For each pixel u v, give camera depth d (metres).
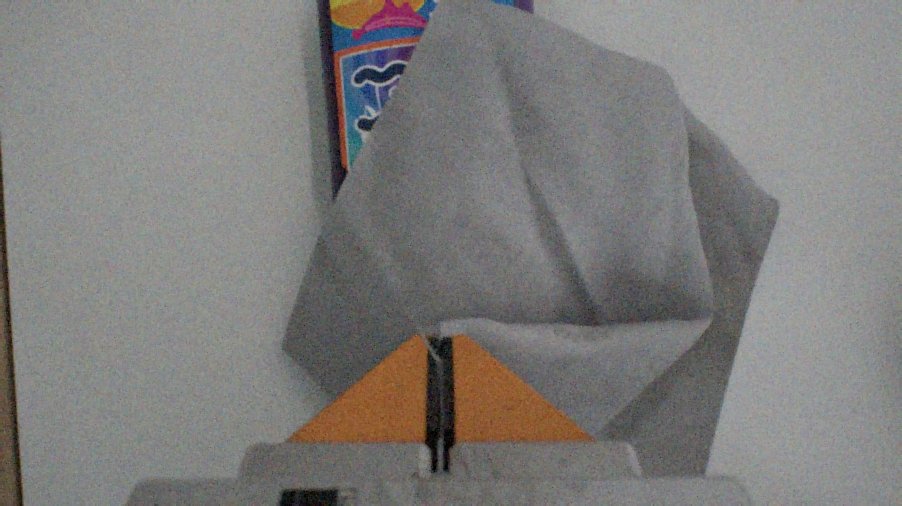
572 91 0.162
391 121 0.164
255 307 0.194
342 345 0.169
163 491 0.071
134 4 0.203
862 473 0.183
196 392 0.194
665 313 0.174
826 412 0.185
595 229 0.164
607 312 0.174
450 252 0.160
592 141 0.162
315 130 0.197
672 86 0.168
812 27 0.192
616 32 0.195
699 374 0.186
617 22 0.195
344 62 0.170
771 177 0.190
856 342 0.186
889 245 0.187
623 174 0.163
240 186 0.197
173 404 0.194
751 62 0.192
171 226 0.197
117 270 0.197
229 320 0.195
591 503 0.070
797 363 0.186
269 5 0.201
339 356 0.170
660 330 0.153
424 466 0.091
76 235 0.199
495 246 0.160
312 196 0.196
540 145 0.161
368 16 0.168
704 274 0.170
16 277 0.199
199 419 0.193
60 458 0.194
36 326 0.197
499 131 0.161
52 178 0.200
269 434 0.192
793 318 0.187
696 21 0.194
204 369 0.194
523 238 0.161
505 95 0.161
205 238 0.197
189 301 0.196
